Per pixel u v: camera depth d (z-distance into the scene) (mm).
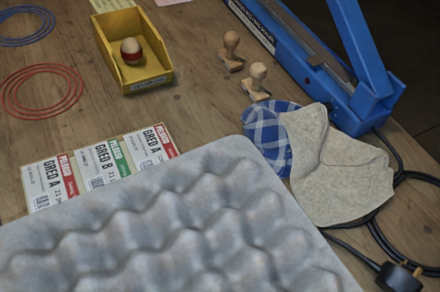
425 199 617
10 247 361
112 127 665
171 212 385
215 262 388
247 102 725
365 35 619
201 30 854
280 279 381
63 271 361
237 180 423
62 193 568
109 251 379
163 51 720
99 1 893
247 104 722
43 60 758
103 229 379
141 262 339
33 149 625
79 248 353
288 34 771
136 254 343
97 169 598
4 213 552
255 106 646
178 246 360
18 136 639
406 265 538
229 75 769
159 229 395
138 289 349
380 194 592
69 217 384
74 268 356
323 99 699
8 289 337
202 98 724
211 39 837
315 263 372
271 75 778
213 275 339
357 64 621
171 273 372
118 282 350
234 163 433
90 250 363
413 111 1940
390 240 568
